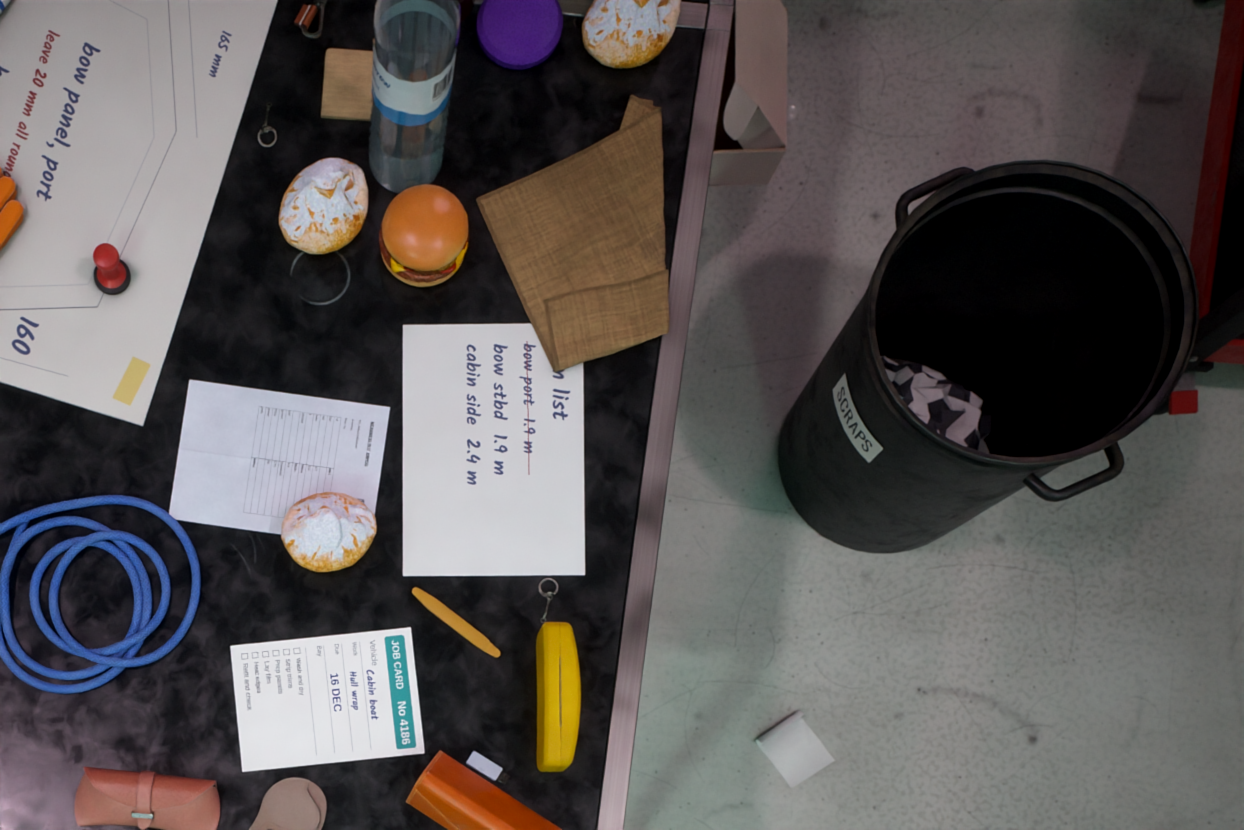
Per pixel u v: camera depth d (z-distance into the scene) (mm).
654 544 1565
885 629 2388
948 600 2393
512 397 1587
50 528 1574
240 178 1621
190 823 1515
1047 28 2510
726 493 2419
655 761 2365
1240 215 2278
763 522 2413
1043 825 2346
